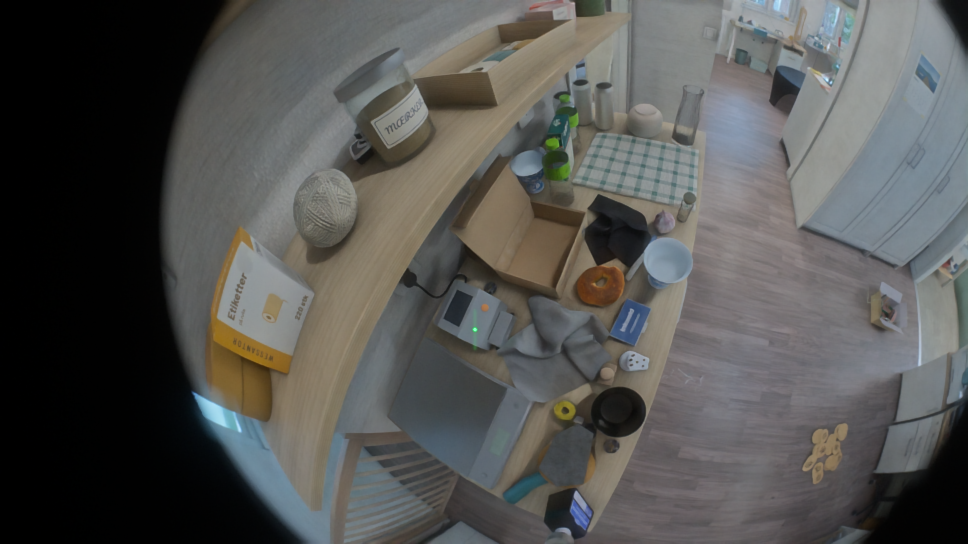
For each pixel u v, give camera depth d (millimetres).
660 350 485
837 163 1121
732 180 1894
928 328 723
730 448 895
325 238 165
